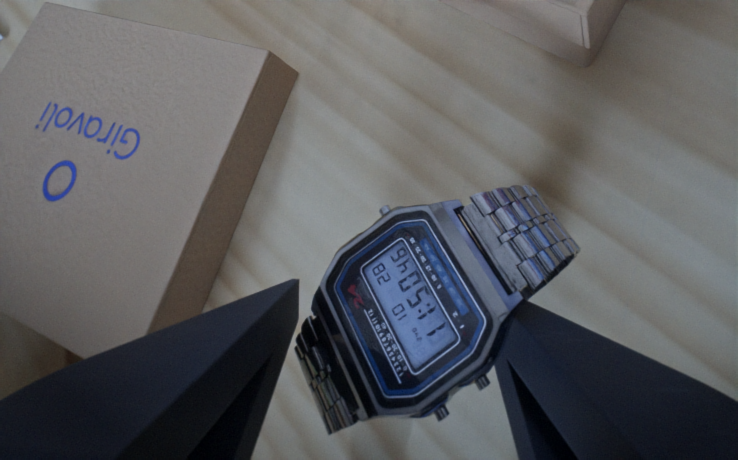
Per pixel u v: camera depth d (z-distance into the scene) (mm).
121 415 67
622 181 149
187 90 179
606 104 159
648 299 135
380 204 165
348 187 170
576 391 79
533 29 161
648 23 166
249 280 166
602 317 136
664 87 156
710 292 132
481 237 112
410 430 137
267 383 109
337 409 108
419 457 134
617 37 167
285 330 119
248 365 97
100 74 193
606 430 70
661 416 71
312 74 192
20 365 175
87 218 168
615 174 150
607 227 145
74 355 171
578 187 151
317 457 140
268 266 166
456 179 162
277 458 143
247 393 103
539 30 159
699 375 126
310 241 166
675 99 154
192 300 161
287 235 169
